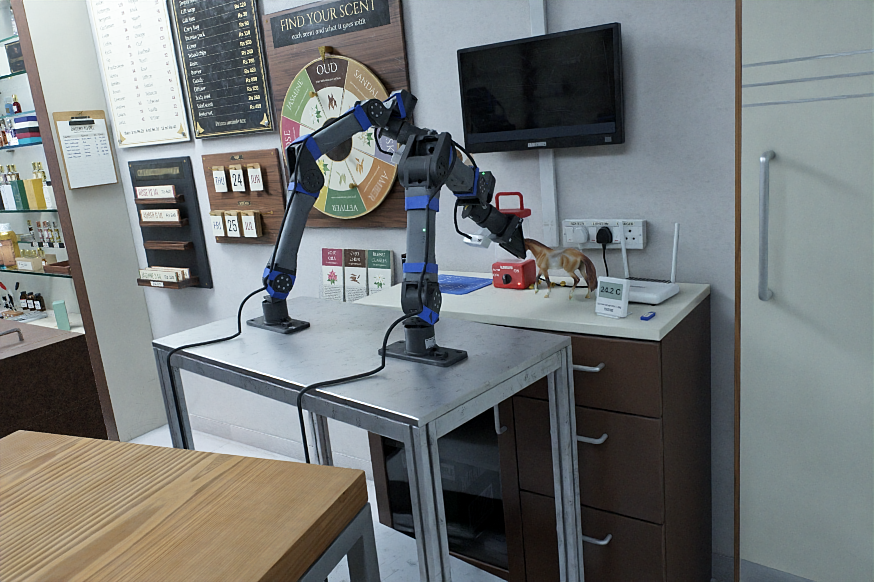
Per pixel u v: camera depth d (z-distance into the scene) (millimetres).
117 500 673
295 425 2870
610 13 1731
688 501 1697
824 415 1501
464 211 1696
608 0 1726
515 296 1818
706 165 1688
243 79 2518
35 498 694
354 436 2674
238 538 588
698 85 1654
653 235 1806
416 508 1174
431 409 1148
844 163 1364
